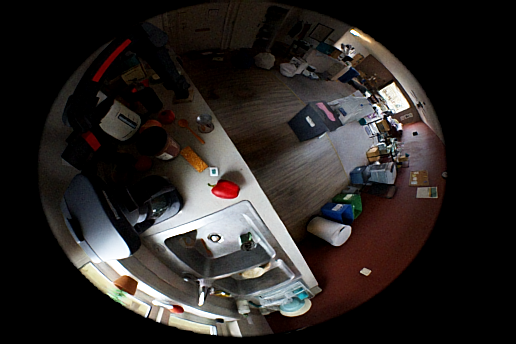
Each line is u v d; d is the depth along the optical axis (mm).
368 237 705
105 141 150
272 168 1443
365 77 2542
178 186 405
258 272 528
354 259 558
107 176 342
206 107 455
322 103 1034
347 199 1277
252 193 447
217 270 422
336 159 1663
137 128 359
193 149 429
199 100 454
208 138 443
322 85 1953
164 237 363
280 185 1437
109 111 191
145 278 177
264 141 1466
